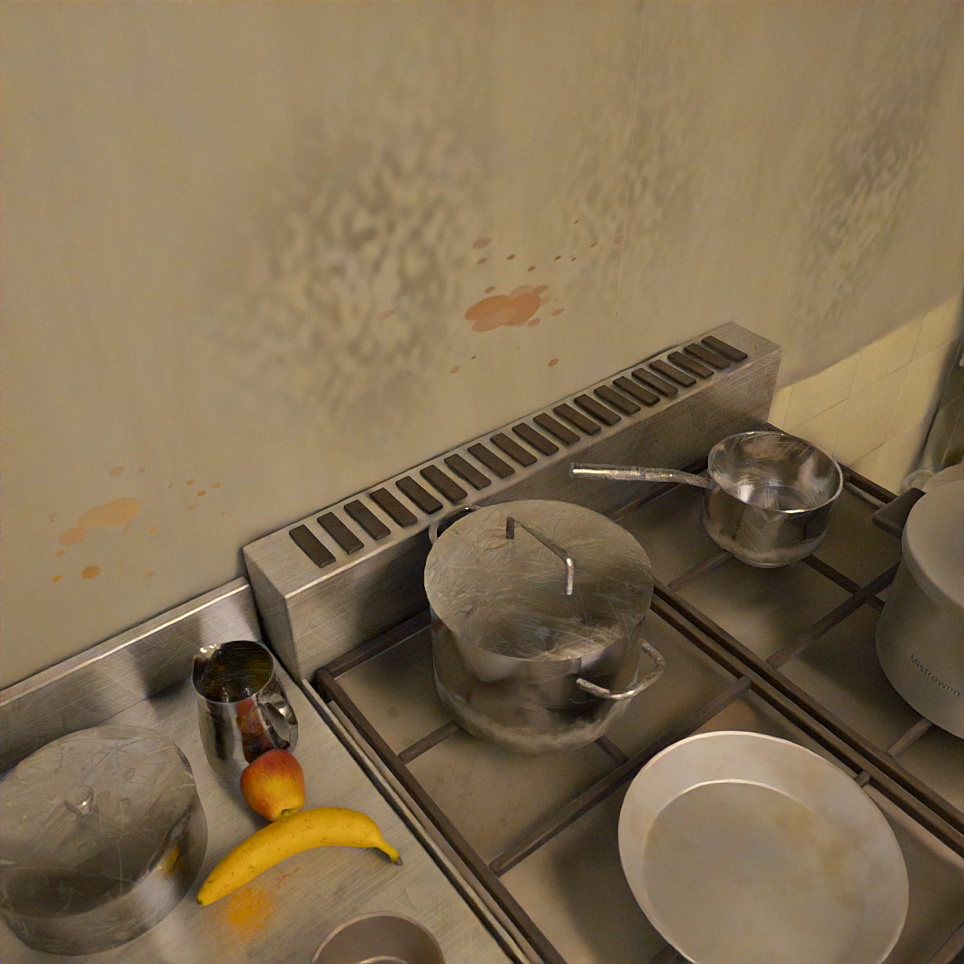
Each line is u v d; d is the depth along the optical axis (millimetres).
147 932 824
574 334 1209
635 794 866
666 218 1208
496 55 925
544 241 1092
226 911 839
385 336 1015
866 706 1048
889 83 1368
